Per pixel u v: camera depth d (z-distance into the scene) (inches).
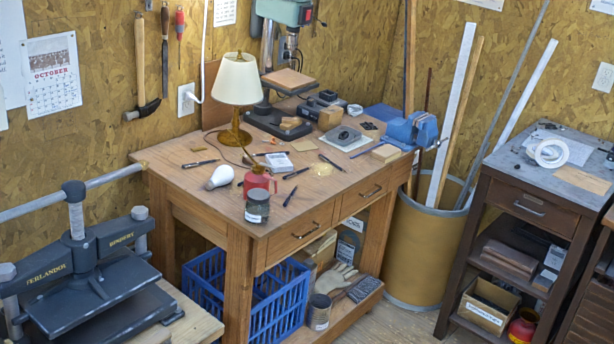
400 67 117.65
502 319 94.56
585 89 96.44
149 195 81.02
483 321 96.93
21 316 55.81
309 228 72.99
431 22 110.30
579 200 77.96
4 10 56.23
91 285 59.62
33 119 63.08
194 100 77.75
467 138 113.00
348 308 94.74
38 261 55.79
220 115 84.27
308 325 89.81
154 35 71.13
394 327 103.29
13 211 51.72
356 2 101.64
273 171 74.92
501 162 85.12
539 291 87.81
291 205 68.87
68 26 62.03
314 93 100.03
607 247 82.90
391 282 107.69
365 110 115.31
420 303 106.73
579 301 82.85
